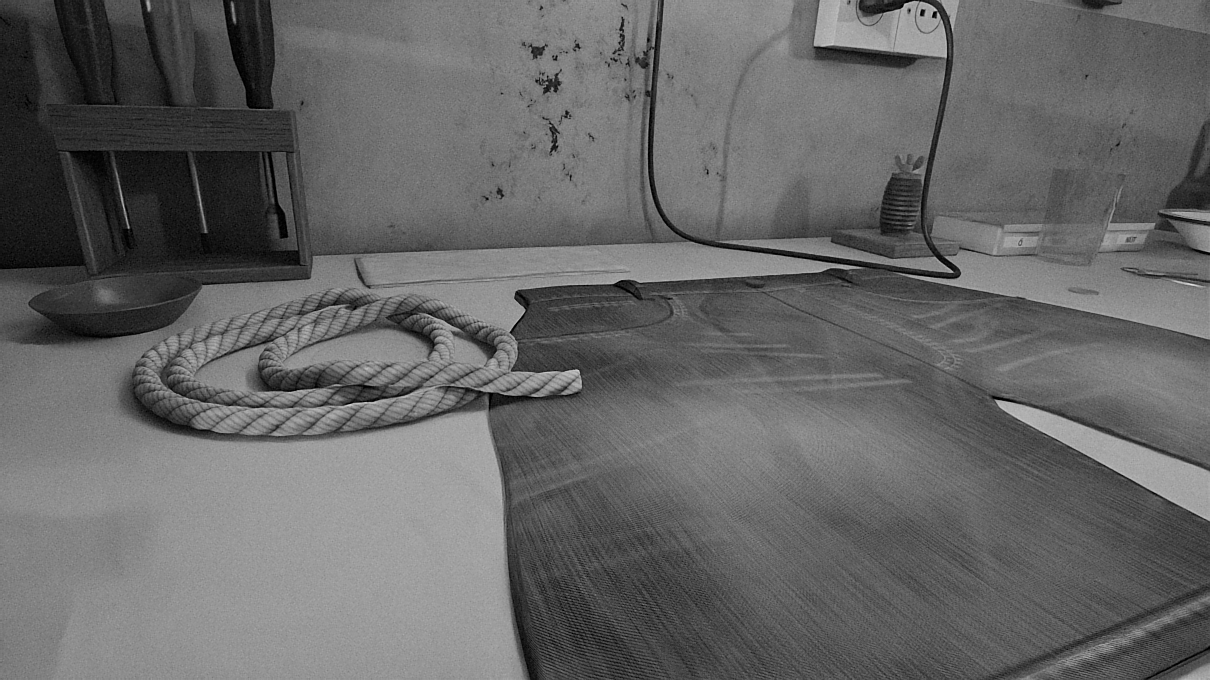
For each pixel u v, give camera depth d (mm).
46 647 154
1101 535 207
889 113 783
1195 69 965
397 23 558
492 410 287
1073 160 934
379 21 553
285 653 156
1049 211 953
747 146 728
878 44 702
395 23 558
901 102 784
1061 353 386
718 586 179
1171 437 282
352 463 243
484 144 622
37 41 474
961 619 168
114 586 175
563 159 655
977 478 240
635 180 692
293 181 479
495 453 255
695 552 193
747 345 379
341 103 564
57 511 207
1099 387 334
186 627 163
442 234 638
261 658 154
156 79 509
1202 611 171
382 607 172
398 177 604
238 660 154
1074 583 183
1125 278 636
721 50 676
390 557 192
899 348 384
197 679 148
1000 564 191
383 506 217
